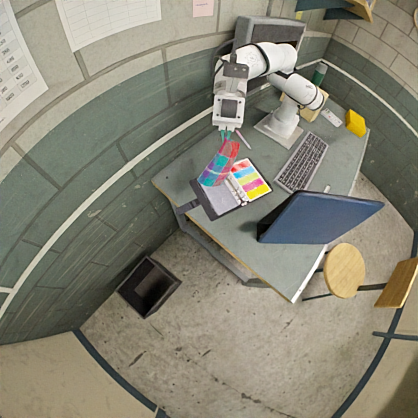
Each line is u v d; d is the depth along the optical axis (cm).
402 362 60.2
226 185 69.1
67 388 42.9
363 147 88.5
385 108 106.2
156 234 111.2
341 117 98.7
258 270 57.6
